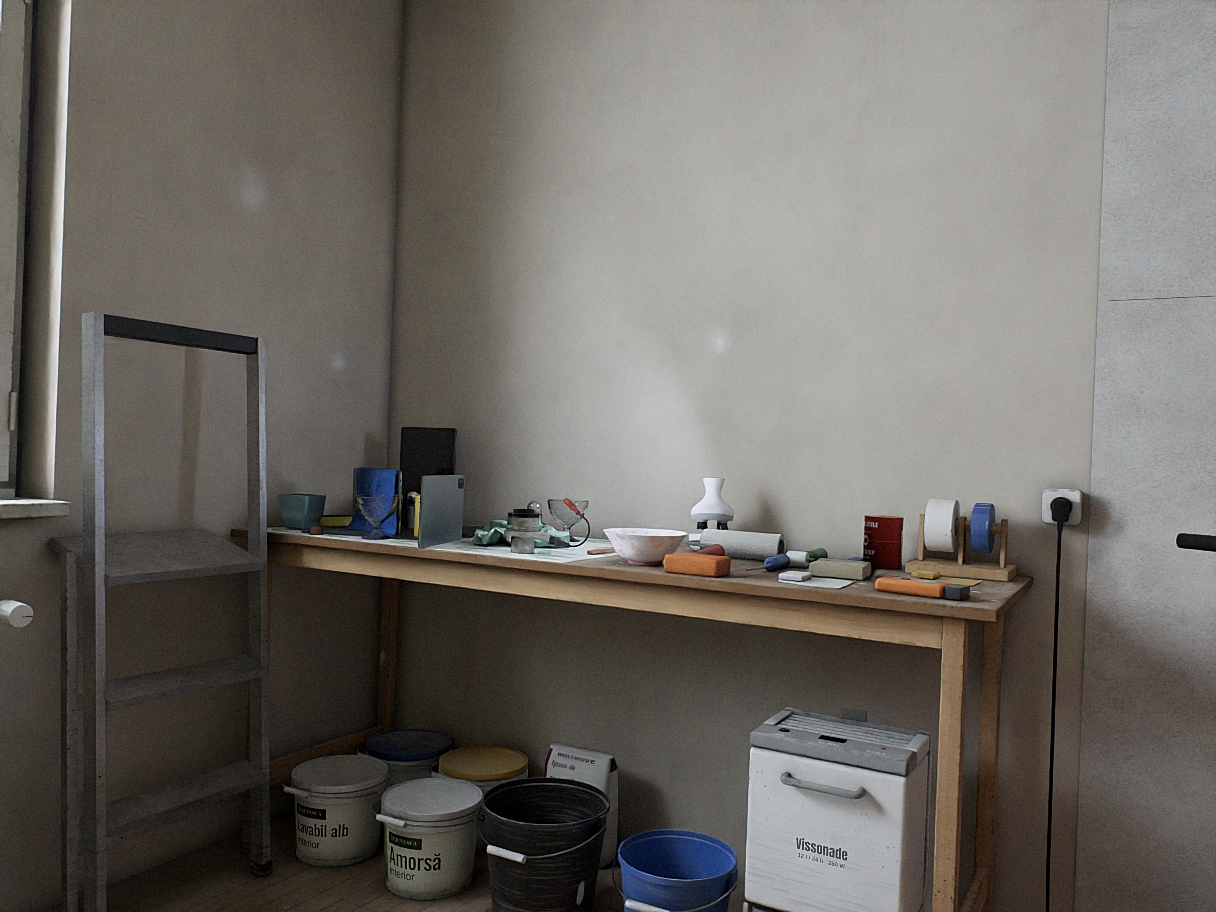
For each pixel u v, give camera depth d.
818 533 2.174
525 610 2.581
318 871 2.221
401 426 2.817
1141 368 1.851
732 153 2.297
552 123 2.563
